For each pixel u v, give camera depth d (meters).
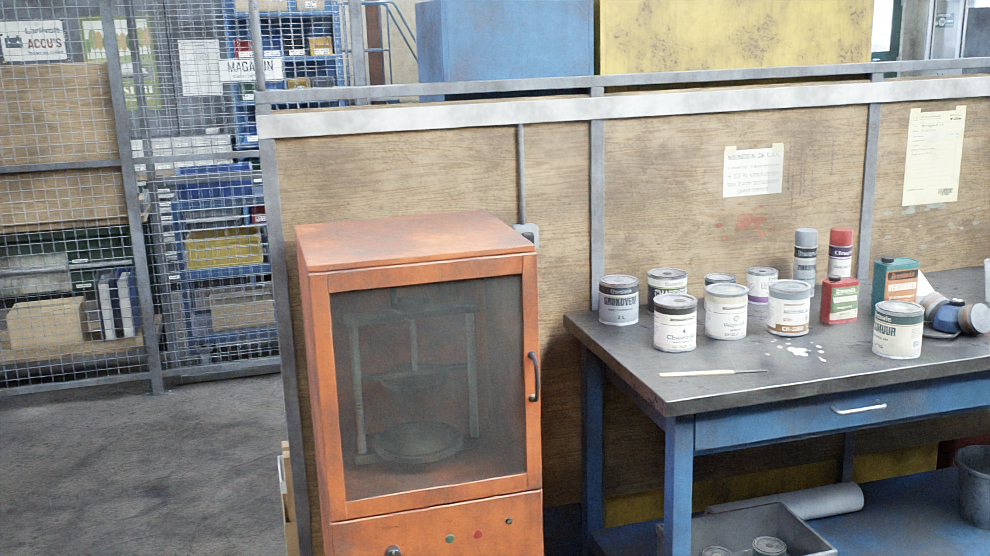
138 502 3.545
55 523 3.410
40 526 3.393
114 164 4.279
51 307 4.688
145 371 4.927
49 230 4.364
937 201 3.019
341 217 2.514
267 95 2.373
